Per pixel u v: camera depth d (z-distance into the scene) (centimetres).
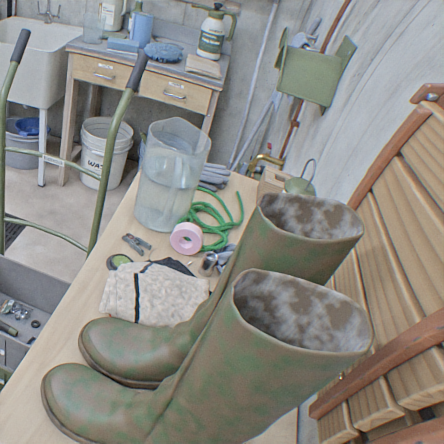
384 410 34.9
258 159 149.5
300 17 181.6
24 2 259.6
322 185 88.9
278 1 180.7
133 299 69.5
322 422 43.1
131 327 66.6
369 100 74.2
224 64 197.6
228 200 102.4
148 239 90.8
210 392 36.8
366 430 37.3
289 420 56.8
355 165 71.4
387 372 36.0
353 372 39.1
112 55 195.1
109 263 84.7
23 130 273.0
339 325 31.1
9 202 249.3
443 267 34.4
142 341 63.4
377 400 36.0
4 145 128.8
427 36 63.9
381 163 49.5
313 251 38.1
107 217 240.5
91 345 65.8
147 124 267.8
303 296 33.6
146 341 63.0
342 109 88.6
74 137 303.0
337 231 41.8
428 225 38.0
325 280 40.6
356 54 90.5
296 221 45.5
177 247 87.0
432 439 32.1
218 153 251.9
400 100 62.6
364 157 68.3
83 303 77.4
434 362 31.9
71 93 221.9
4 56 217.7
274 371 29.9
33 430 58.4
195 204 99.2
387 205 46.2
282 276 34.2
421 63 61.6
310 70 100.0
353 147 75.1
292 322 35.5
